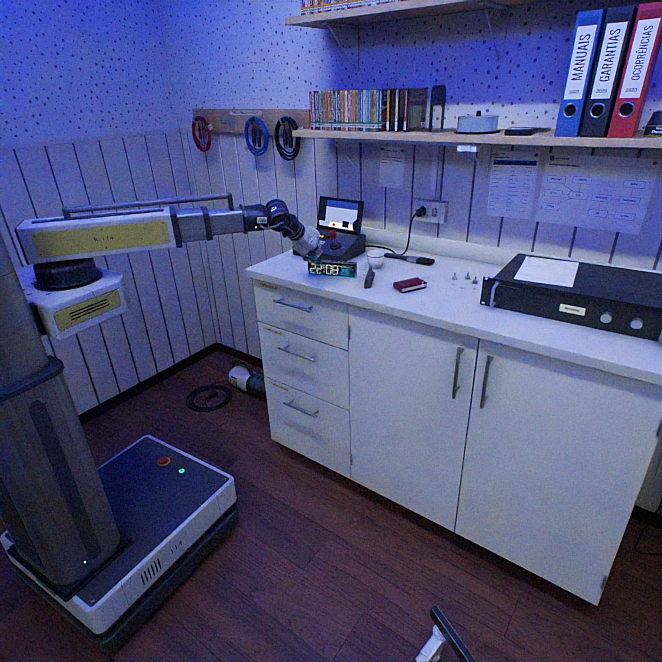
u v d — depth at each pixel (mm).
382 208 1884
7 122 1820
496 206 1615
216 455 2153
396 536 1740
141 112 2222
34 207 1962
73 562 1304
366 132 1574
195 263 2691
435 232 1789
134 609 1421
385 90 1536
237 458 2131
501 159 1547
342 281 1581
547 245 1570
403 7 1338
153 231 1226
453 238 1755
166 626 1482
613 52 1121
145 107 2231
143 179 2309
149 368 2619
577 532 1343
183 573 1569
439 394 1436
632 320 1162
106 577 1360
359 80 1732
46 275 1178
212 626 1476
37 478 1158
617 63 1124
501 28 1402
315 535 1755
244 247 2466
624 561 1631
